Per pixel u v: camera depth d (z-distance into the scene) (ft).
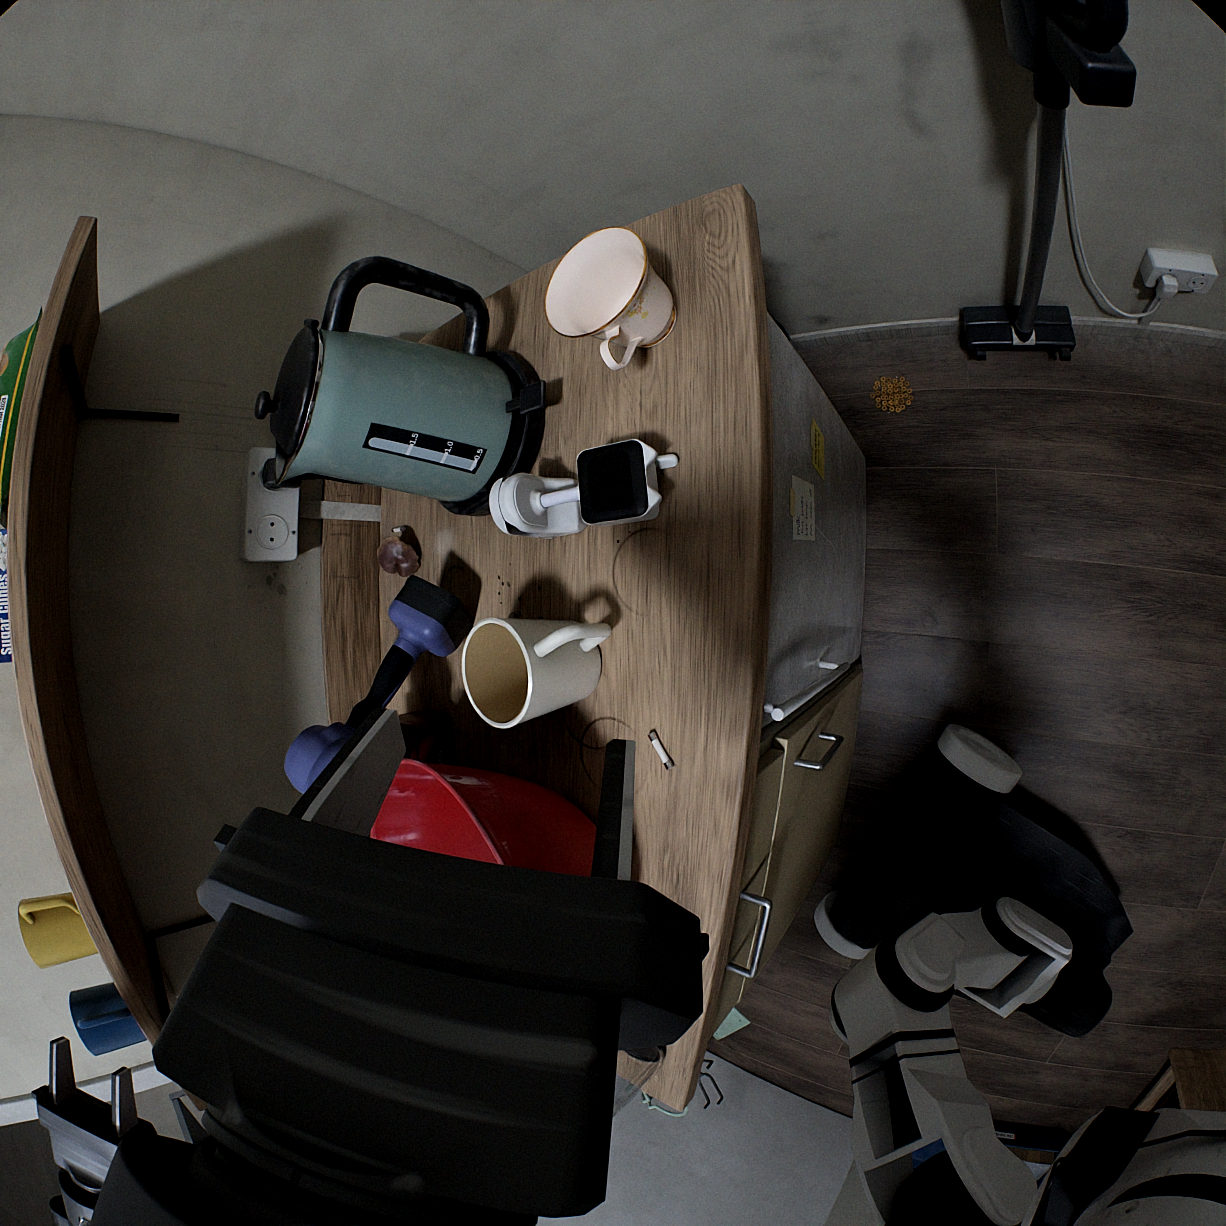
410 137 1.350
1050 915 2.077
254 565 1.715
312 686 1.979
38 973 0.812
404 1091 0.166
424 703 1.978
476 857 1.598
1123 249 1.118
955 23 0.475
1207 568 1.648
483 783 1.115
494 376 1.305
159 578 1.394
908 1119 1.088
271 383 1.627
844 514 2.499
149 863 1.344
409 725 1.706
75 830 0.785
